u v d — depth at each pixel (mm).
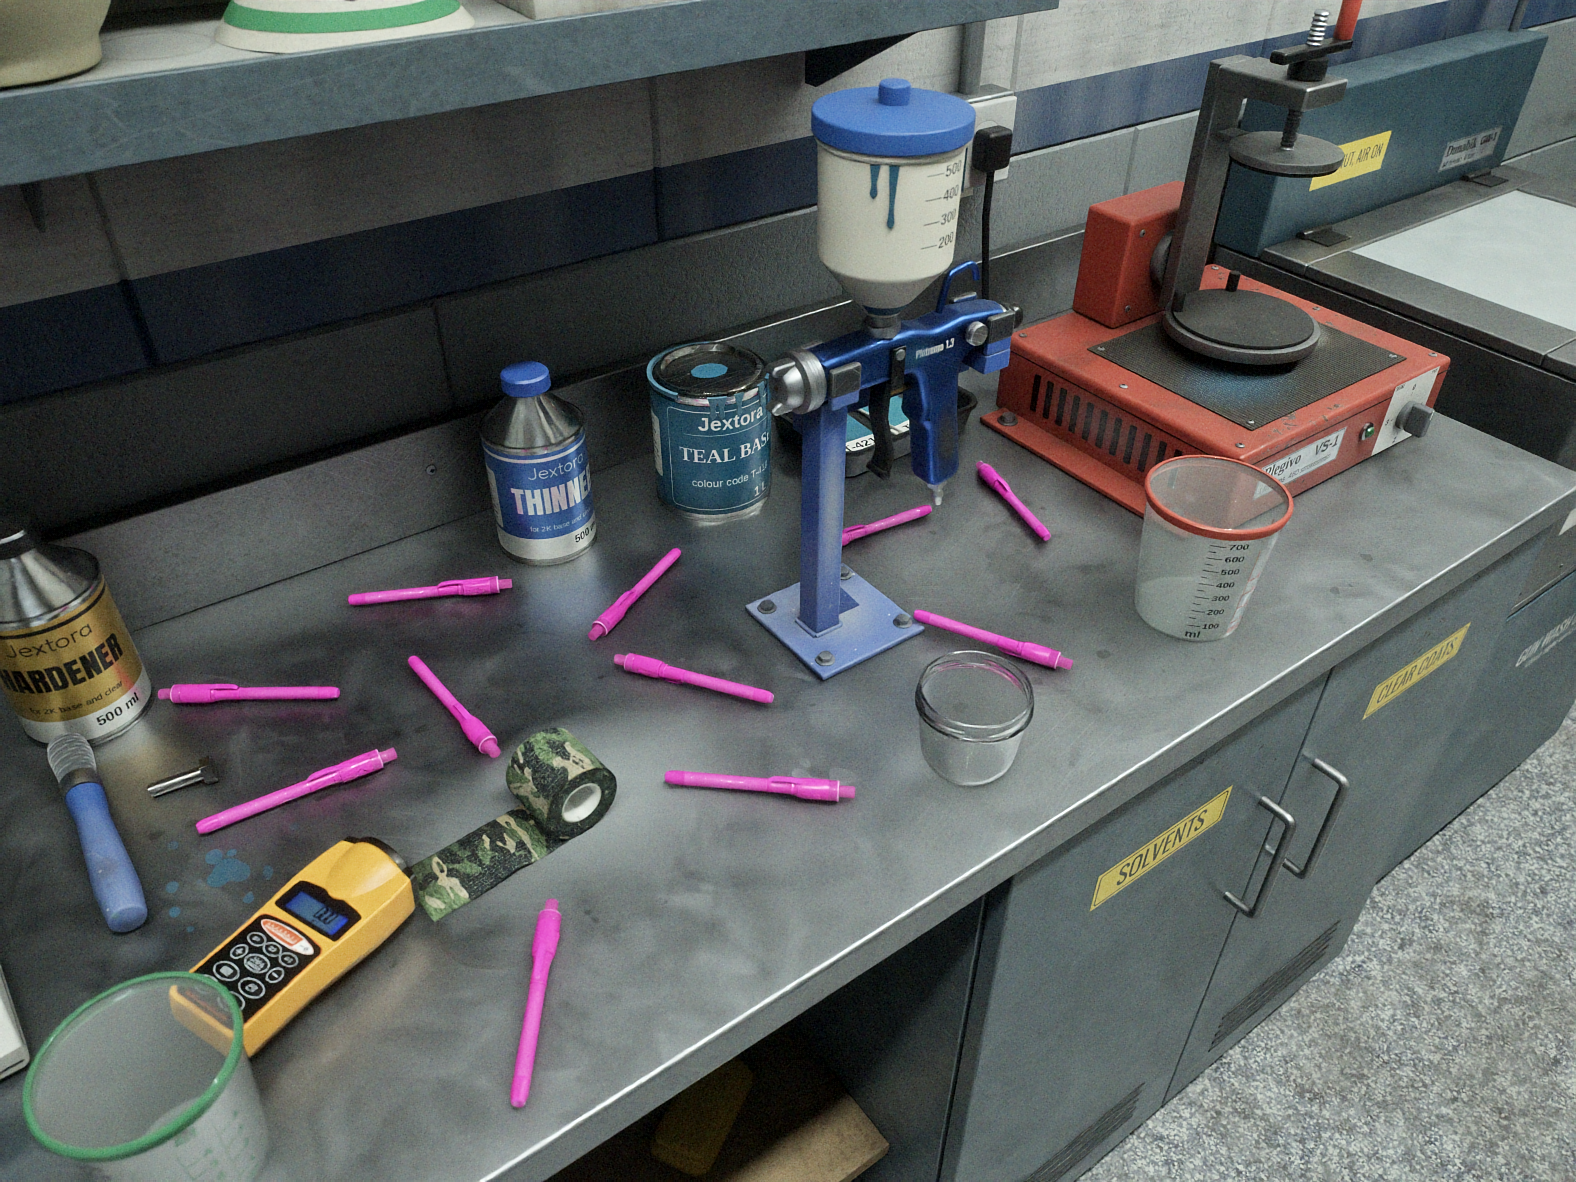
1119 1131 1405
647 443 1165
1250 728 971
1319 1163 1522
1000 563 1035
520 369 957
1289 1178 1507
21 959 704
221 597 976
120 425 882
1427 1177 1510
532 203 988
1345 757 1177
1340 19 1017
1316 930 1489
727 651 936
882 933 730
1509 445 1208
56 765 799
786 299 1207
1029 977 957
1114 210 1170
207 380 903
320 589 993
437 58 671
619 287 1081
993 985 920
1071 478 1147
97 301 830
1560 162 2139
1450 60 1551
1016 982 945
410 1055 658
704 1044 667
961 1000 966
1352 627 970
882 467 898
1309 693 1014
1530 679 1705
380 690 895
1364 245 1520
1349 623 974
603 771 770
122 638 840
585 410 1100
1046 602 991
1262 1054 1643
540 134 962
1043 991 995
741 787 810
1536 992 1727
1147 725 875
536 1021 664
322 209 889
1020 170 1316
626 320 1104
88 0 607
